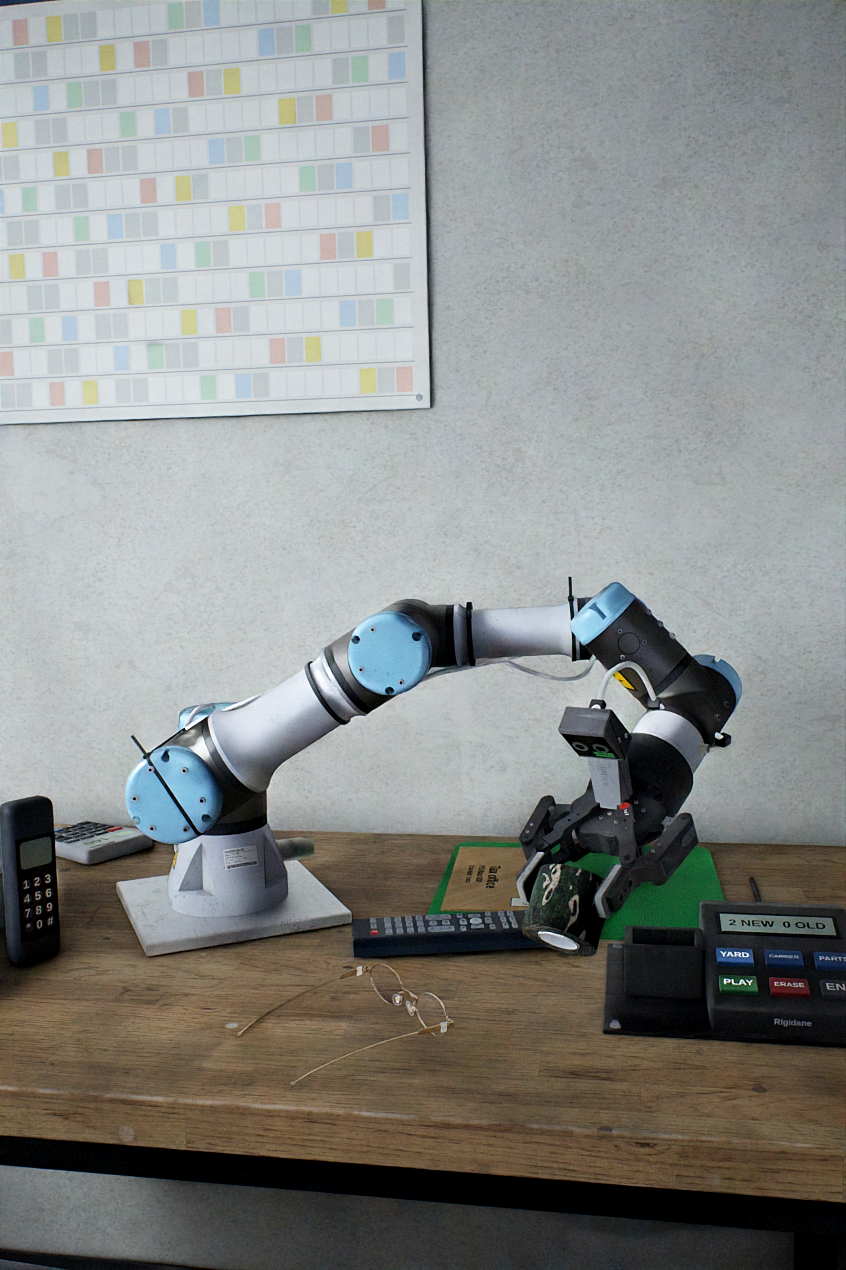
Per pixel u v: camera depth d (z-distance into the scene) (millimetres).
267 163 1484
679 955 992
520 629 1143
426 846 1473
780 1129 797
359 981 1061
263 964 1105
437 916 1148
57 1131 877
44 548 1600
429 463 1494
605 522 1463
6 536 1608
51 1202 1706
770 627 1441
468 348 1470
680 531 1448
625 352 1437
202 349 1525
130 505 1572
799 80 1370
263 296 1503
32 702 1628
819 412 1404
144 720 1601
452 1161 823
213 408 1530
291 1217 1640
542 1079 874
